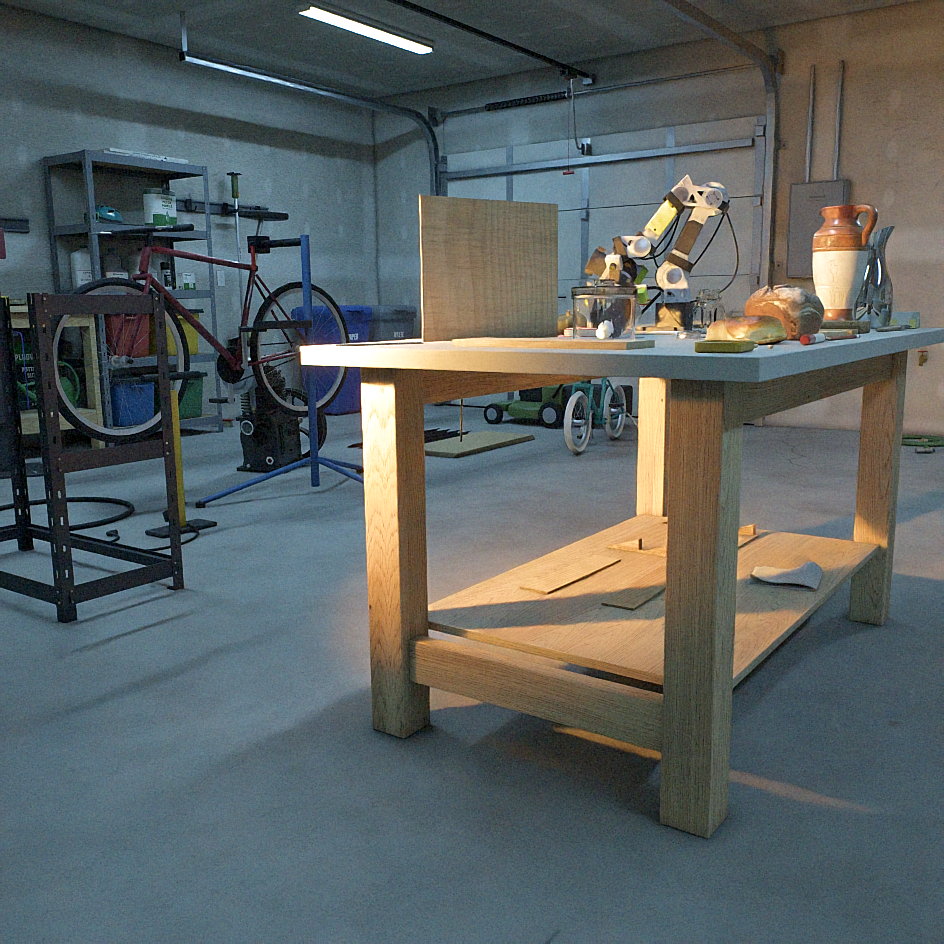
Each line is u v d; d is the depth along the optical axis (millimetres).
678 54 6692
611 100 7037
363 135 8284
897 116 5944
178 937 1317
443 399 1962
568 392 6659
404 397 1809
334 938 1312
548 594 2112
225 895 1410
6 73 5700
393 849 1525
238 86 7125
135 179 6484
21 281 5896
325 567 3182
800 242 6290
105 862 1498
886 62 5933
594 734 1925
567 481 4680
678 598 1506
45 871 1476
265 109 7359
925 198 5923
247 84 7193
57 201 6040
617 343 1515
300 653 2393
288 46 6632
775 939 1299
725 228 6620
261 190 7402
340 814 1632
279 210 7573
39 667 2319
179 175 6547
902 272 6064
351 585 2973
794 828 1573
